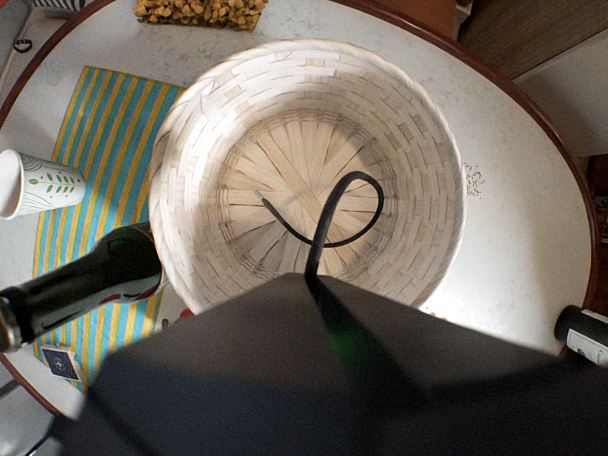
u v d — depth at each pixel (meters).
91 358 0.299
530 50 0.292
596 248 0.279
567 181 0.279
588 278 0.294
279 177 0.274
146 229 0.172
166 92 0.269
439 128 0.137
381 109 0.204
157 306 0.290
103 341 0.296
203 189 0.238
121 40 0.261
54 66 0.261
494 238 0.286
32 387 0.308
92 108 0.268
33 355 0.303
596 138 0.297
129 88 0.267
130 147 0.274
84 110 0.268
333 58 0.152
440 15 0.416
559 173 0.278
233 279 0.238
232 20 0.245
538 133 0.274
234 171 0.276
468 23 0.569
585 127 0.298
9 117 0.266
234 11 0.244
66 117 0.269
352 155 0.275
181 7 0.234
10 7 0.399
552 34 0.238
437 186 0.179
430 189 0.194
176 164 0.172
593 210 0.272
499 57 0.389
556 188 0.280
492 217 0.284
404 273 0.204
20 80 0.250
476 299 0.293
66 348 0.292
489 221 0.284
